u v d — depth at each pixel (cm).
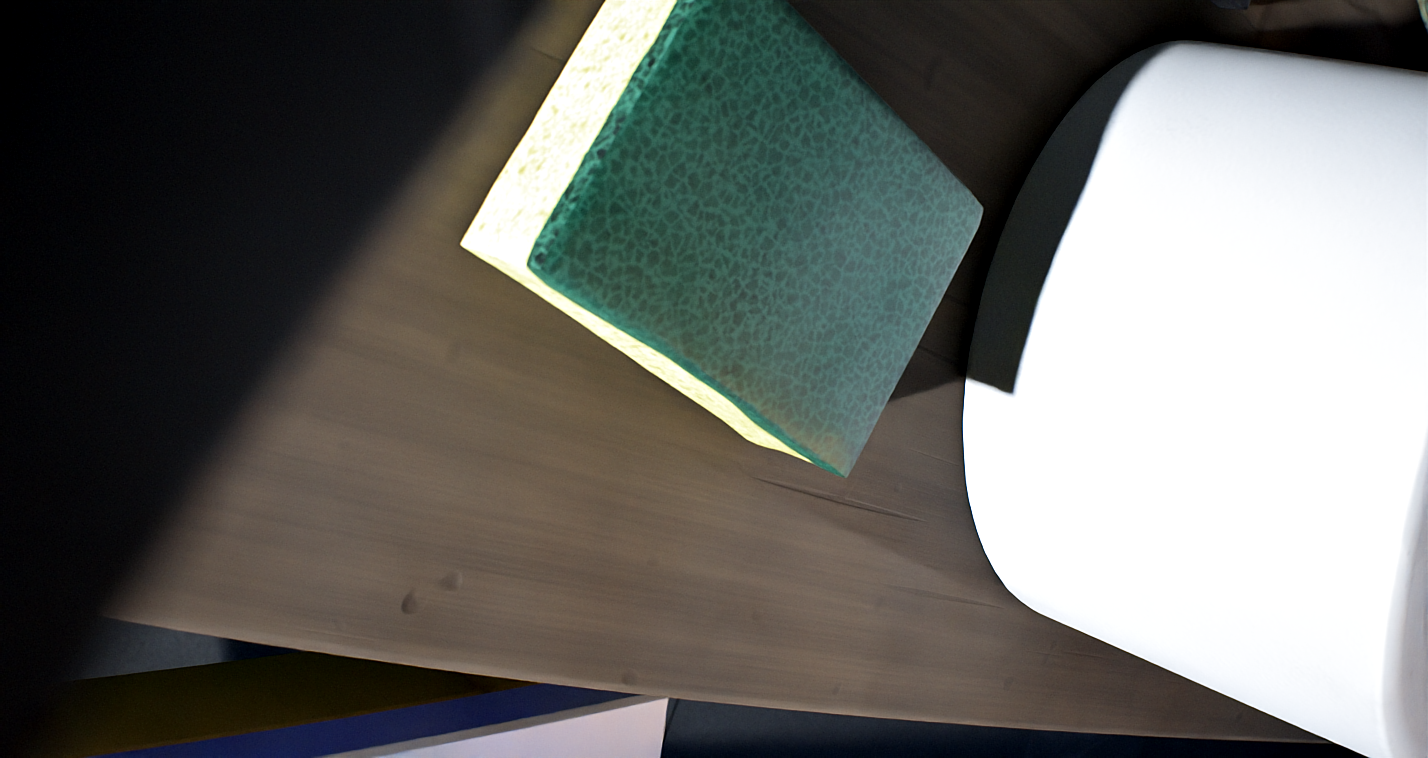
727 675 27.3
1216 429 24.8
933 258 24.5
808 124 21.8
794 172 21.8
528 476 22.9
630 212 19.9
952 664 32.3
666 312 20.8
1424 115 24.6
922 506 29.9
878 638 30.1
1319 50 37.1
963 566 31.5
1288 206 24.8
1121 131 28.4
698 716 155.6
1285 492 23.8
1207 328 25.1
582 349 23.0
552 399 22.8
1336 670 24.2
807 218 22.2
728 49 20.3
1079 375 27.2
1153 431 25.9
